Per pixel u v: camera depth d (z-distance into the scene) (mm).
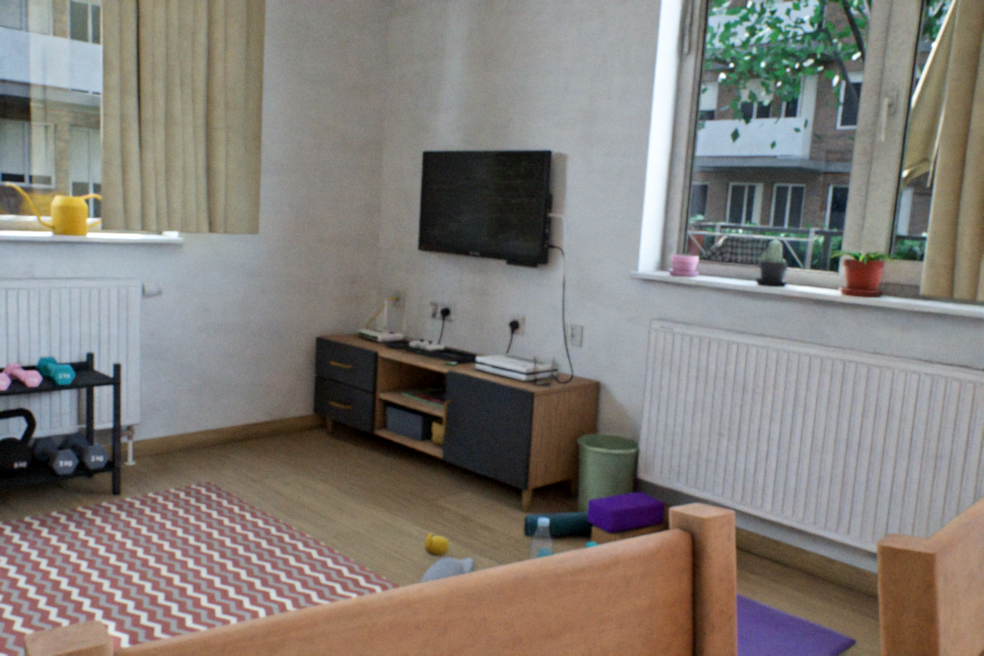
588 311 3204
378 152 4001
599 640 510
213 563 2442
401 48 3886
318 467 3387
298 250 3767
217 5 3167
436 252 3791
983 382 2190
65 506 2820
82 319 3059
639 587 527
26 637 362
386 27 3936
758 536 2753
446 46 3676
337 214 3886
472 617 460
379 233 4070
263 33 3333
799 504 2551
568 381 3079
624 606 520
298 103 3667
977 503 657
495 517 2953
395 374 3584
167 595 2233
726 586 556
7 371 2816
